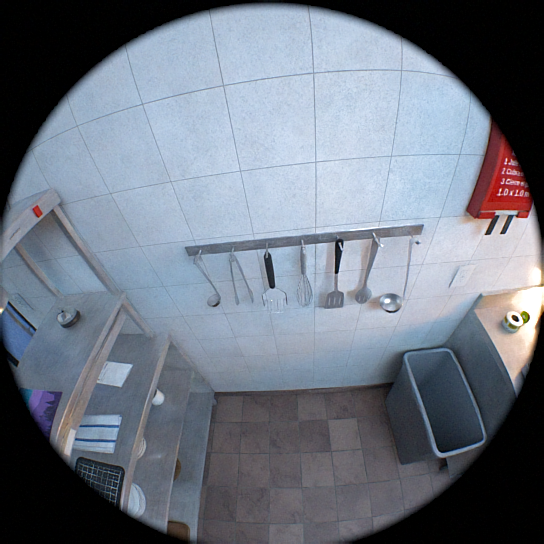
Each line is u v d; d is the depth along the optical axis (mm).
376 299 985
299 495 1272
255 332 1166
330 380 1572
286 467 1393
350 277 897
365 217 718
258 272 883
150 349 1071
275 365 1415
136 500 856
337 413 1587
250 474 1385
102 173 618
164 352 1073
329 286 932
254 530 1154
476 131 520
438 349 1174
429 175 617
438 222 721
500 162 518
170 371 1386
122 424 835
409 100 492
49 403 599
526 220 689
